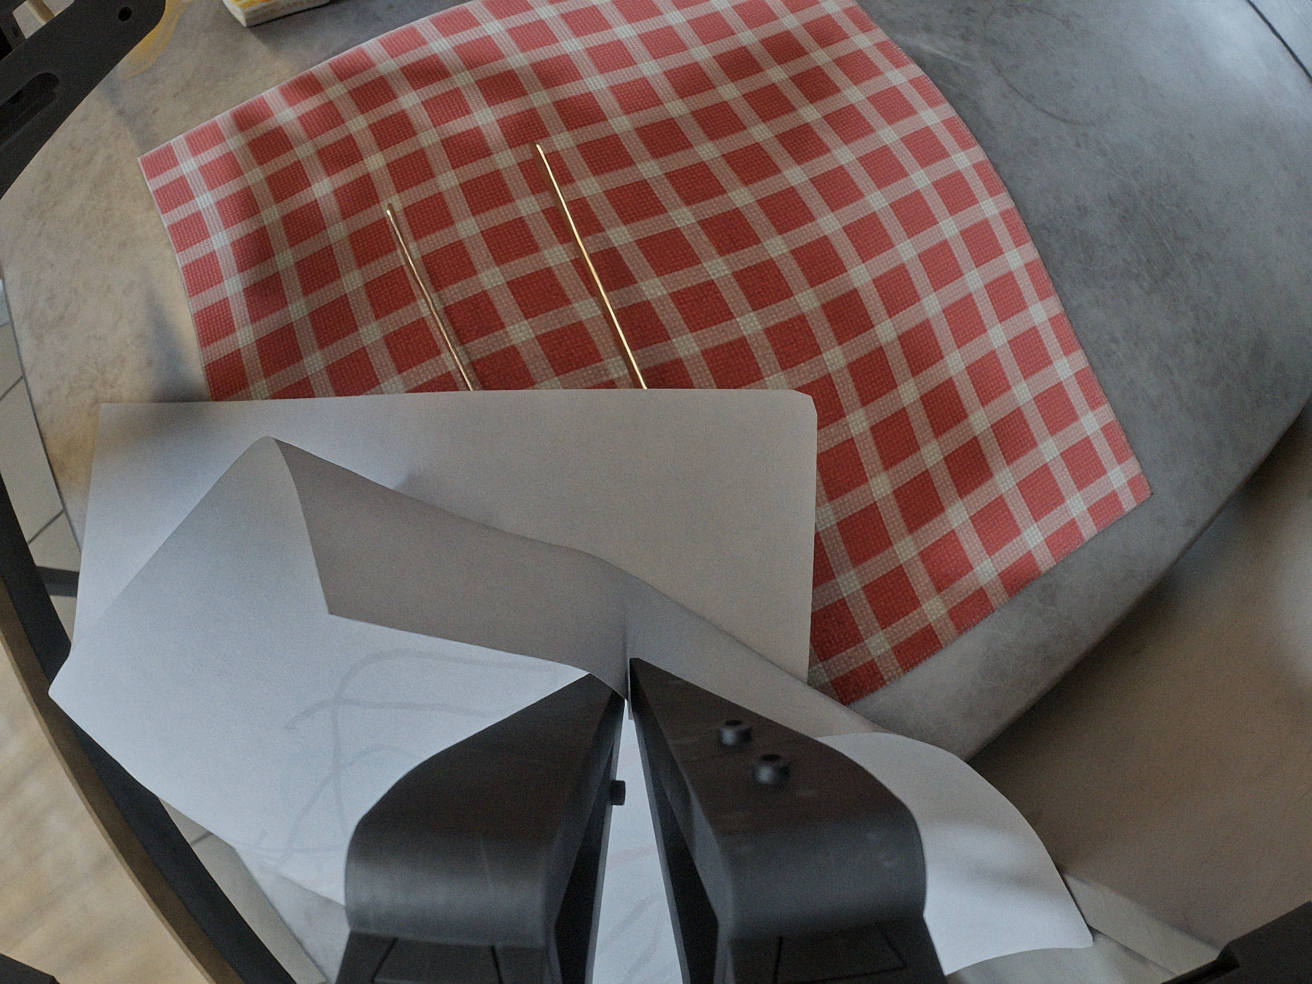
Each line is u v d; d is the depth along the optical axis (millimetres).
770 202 240
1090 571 228
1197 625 212
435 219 235
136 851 186
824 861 66
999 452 231
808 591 176
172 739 167
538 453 191
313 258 232
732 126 245
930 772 163
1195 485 234
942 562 225
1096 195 251
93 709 166
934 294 239
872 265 239
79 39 92
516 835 69
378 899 63
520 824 71
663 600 157
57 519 1084
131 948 171
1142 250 248
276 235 233
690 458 179
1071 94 259
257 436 218
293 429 217
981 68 257
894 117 249
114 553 214
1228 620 197
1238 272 251
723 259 237
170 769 168
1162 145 258
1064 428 233
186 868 206
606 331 231
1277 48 282
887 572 224
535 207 237
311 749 172
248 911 1002
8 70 87
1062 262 245
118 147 238
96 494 216
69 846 175
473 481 199
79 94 99
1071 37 265
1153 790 156
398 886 64
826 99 249
